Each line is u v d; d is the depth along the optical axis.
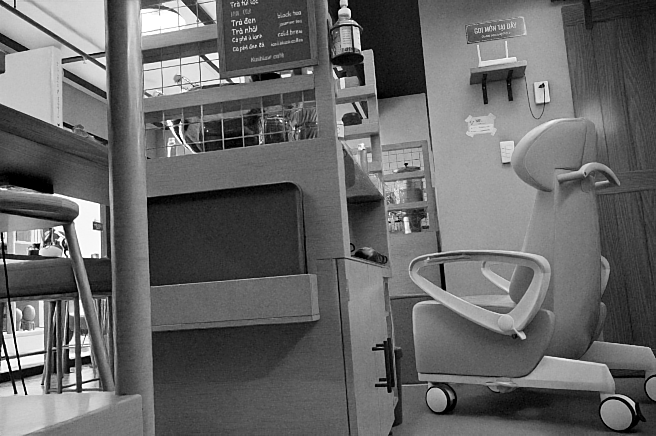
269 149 1.383
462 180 3.463
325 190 1.345
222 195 1.374
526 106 3.434
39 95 1.645
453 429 2.297
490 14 3.534
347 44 1.360
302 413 1.301
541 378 2.277
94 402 0.369
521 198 3.384
